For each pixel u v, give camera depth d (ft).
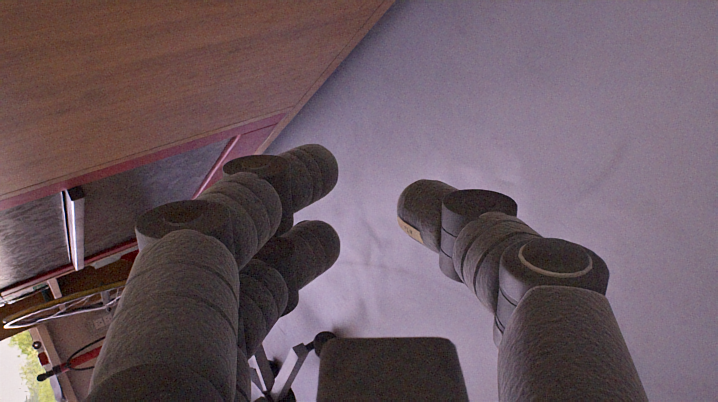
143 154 2.238
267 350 5.407
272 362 5.300
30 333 7.408
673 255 1.622
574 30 1.631
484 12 1.877
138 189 2.871
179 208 0.467
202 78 1.764
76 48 1.259
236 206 0.488
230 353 0.335
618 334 0.390
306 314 4.213
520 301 0.430
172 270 0.367
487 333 2.482
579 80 1.676
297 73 2.138
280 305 0.573
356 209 3.045
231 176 0.538
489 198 0.594
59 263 3.823
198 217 0.447
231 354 0.336
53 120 1.561
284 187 0.563
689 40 1.382
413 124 2.394
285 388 4.167
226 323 0.352
